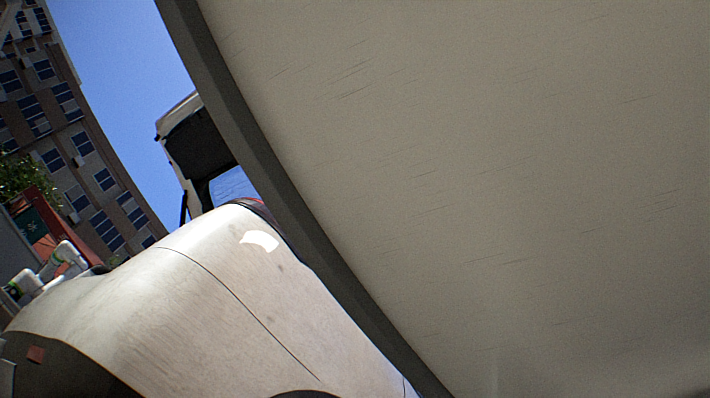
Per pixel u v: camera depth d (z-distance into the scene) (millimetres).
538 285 692
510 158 553
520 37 458
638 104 500
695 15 426
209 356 634
